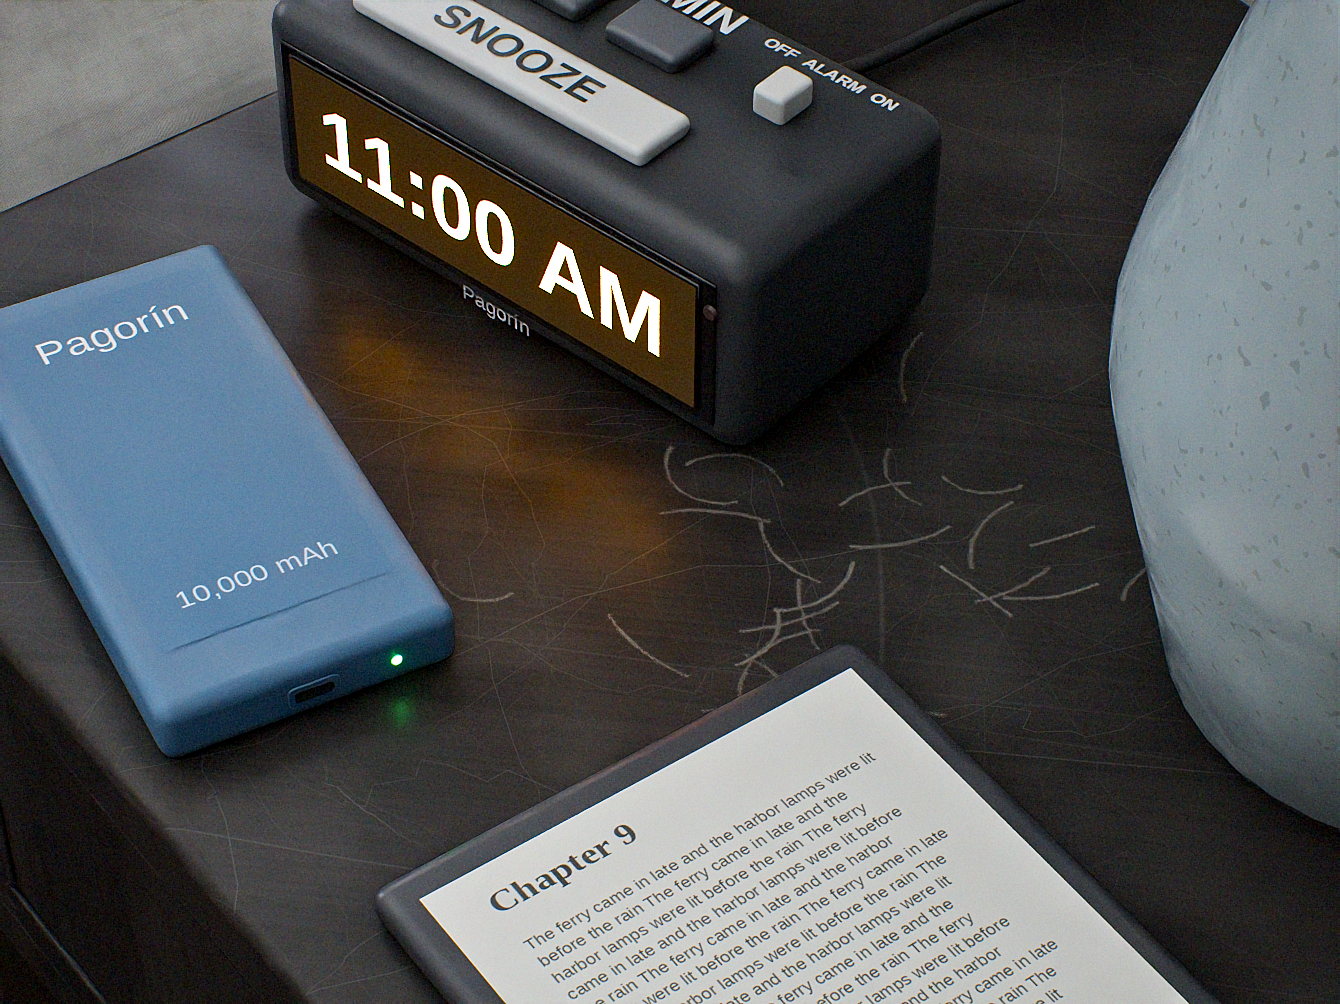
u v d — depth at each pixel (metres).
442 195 0.783
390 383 0.791
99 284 0.791
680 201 0.742
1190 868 0.690
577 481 0.768
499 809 0.700
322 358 0.797
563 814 0.688
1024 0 0.890
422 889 0.674
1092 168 0.849
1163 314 0.638
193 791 0.703
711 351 0.748
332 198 0.818
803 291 0.750
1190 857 0.692
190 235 0.829
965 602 0.742
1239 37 0.628
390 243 0.815
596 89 0.763
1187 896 0.685
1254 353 0.614
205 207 0.836
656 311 0.752
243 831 0.695
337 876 0.687
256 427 0.757
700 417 0.765
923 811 0.688
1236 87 0.619
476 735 0.714
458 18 0.781
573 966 0.660
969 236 0.830
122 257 0.823
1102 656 0.731
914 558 0.752
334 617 0.716
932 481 0.769
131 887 0.790
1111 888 0.686
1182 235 0.633
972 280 0.818
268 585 0.722
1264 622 0.640
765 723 0.705
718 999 0.655
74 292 0.789
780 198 0.743
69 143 0.965
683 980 0.658
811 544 0.755
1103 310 0.811
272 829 0.696
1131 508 0.763
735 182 0.747
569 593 0.744
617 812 0.688
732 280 0.733
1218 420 0.625
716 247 0.734
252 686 0.704
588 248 0.756
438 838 0.694
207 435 0.755
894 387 0.791
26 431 0.756
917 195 0.771
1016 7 0.896
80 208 0.836
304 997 0.667
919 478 0.770
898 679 0.726
